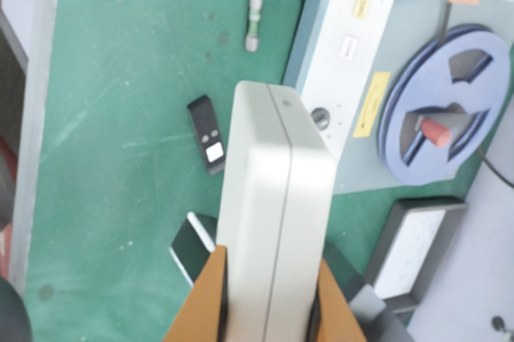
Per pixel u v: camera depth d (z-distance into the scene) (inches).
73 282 28.32
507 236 39.34
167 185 28.31
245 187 7.93
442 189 39.67
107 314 30.35
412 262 41.43
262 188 7.86
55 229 26.43
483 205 40.61
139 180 27.38
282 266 8.15
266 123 8.67
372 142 29.11
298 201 7.94
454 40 27.15
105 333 30.91
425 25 27.08
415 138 30.04
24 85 57.56
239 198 8.40
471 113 30.39
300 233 8.05
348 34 26.36
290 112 9.41
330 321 8.11
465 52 28.78
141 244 29.25
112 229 27.96
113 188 26.90
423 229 40.13
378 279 38.70
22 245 26.85
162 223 29.27
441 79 28.00
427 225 40.14
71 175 25.54
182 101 26.49
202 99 26.70
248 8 25.88
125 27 23.57
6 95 57.17
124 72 24.47
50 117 23.83
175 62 25.40
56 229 26.46
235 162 9.54
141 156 26.82
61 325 29.22
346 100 27.52
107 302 29.97
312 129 8.77
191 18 24.78
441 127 26.95
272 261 8.13
